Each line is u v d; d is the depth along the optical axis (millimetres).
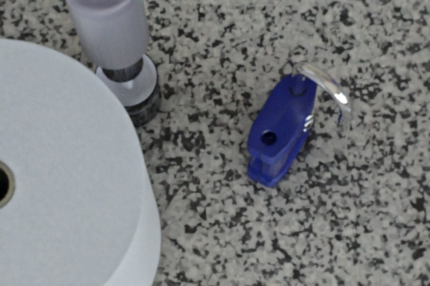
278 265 578
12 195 496
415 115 597
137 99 578
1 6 618
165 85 604
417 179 588
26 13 617
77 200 486
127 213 485
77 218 484
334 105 600
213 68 606
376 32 610
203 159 593
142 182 488
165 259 580
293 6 615
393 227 582
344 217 584
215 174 591
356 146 594
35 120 496
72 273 478
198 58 608
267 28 612
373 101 600
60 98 499
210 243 582
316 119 598
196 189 589
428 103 599
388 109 599
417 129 595
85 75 501
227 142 595
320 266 577
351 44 608
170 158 594
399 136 595
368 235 581
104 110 497
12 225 484
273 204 586
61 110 497
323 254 579
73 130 495
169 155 594
